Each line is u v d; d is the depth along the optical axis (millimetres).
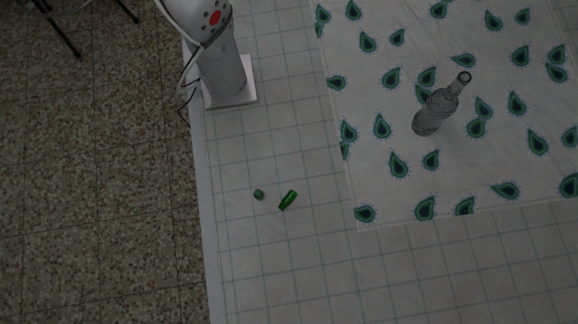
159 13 1943
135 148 1753
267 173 864
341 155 871
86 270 1614
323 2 980
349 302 787
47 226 1668
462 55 928
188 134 1763
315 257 812
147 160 1736
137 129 1777
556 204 827
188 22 605
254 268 810
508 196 834
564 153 856
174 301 1570
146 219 1664
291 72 930
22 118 1809
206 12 601
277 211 841
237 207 846
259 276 805
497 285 787
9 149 1769
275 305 789
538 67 914
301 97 912
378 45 942
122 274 1605
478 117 885
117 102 1817
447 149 866
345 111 898
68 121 1798
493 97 897
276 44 952
